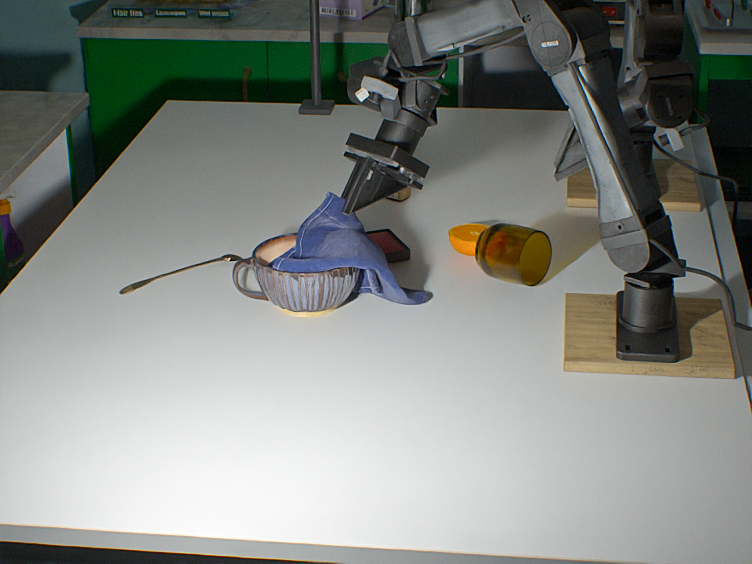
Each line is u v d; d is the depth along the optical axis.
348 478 1.589
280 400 1.751
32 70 3.886
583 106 1.810
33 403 1.751
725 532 1.485
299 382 1.793
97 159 3.494
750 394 1.757
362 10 3.367
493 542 1.474
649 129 2.317
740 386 1.770
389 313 1.970
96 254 2.168
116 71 3.402
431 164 2.514
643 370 1.795
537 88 3.726
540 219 2.275
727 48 3.199
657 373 1.794
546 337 1.898
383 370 1.819
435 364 1.832
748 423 1.687
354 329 1.926
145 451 1.646
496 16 1.856
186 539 1.496
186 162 2.537
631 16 2.251
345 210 1.990
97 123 3.458
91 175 3.985
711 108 3.682
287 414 1.720
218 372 1.819
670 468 1.599
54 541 1.517
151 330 1.930
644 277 1.840
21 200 2.957
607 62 1.817
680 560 1.441
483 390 1.768
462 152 2.569
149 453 1.641
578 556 1.450
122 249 2.184
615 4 3.247
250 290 2.044
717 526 1.495
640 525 1.499
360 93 2.047
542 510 1.527
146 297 2.026
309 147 2.603
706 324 1.893
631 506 1.531
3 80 3.907
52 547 1.533
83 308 1.995
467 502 1.542
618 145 1.811
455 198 2.363
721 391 1.759
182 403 1.747
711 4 3.428
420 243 2.192
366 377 1.803
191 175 2.477
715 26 3.314
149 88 3.409
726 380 1.784
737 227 3.796
